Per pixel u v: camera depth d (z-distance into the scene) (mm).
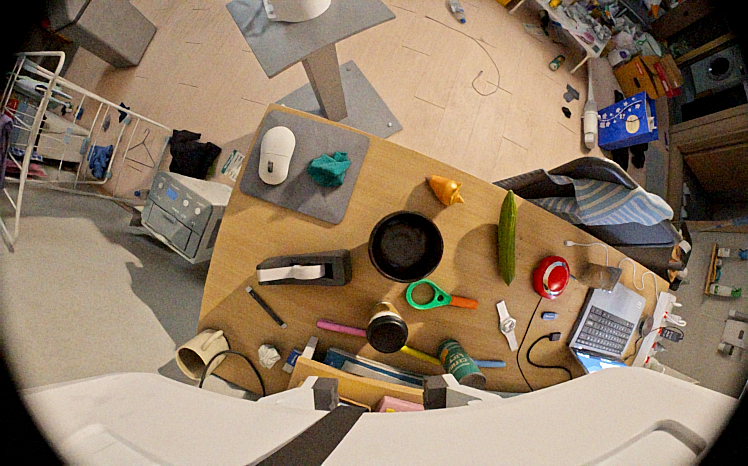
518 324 460
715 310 679
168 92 1091
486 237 454
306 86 1137
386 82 1175
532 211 461
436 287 436
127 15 769
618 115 1067
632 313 470
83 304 333
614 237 508
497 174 1211
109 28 698
